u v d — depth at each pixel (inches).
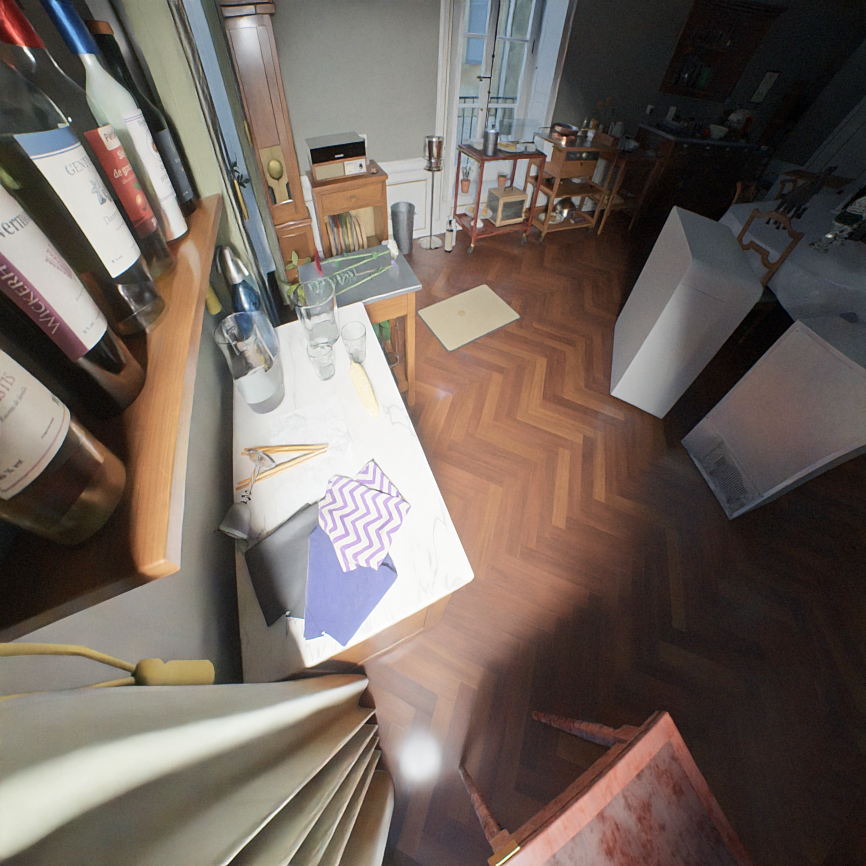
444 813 35.52
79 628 9.80
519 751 39.27
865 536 55.40
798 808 34.35
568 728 30.87
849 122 152.27
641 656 45.29
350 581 22.46
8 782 3.55
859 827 33.90
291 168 79.74
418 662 45.56
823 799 34.87
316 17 66.64
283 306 95.48
